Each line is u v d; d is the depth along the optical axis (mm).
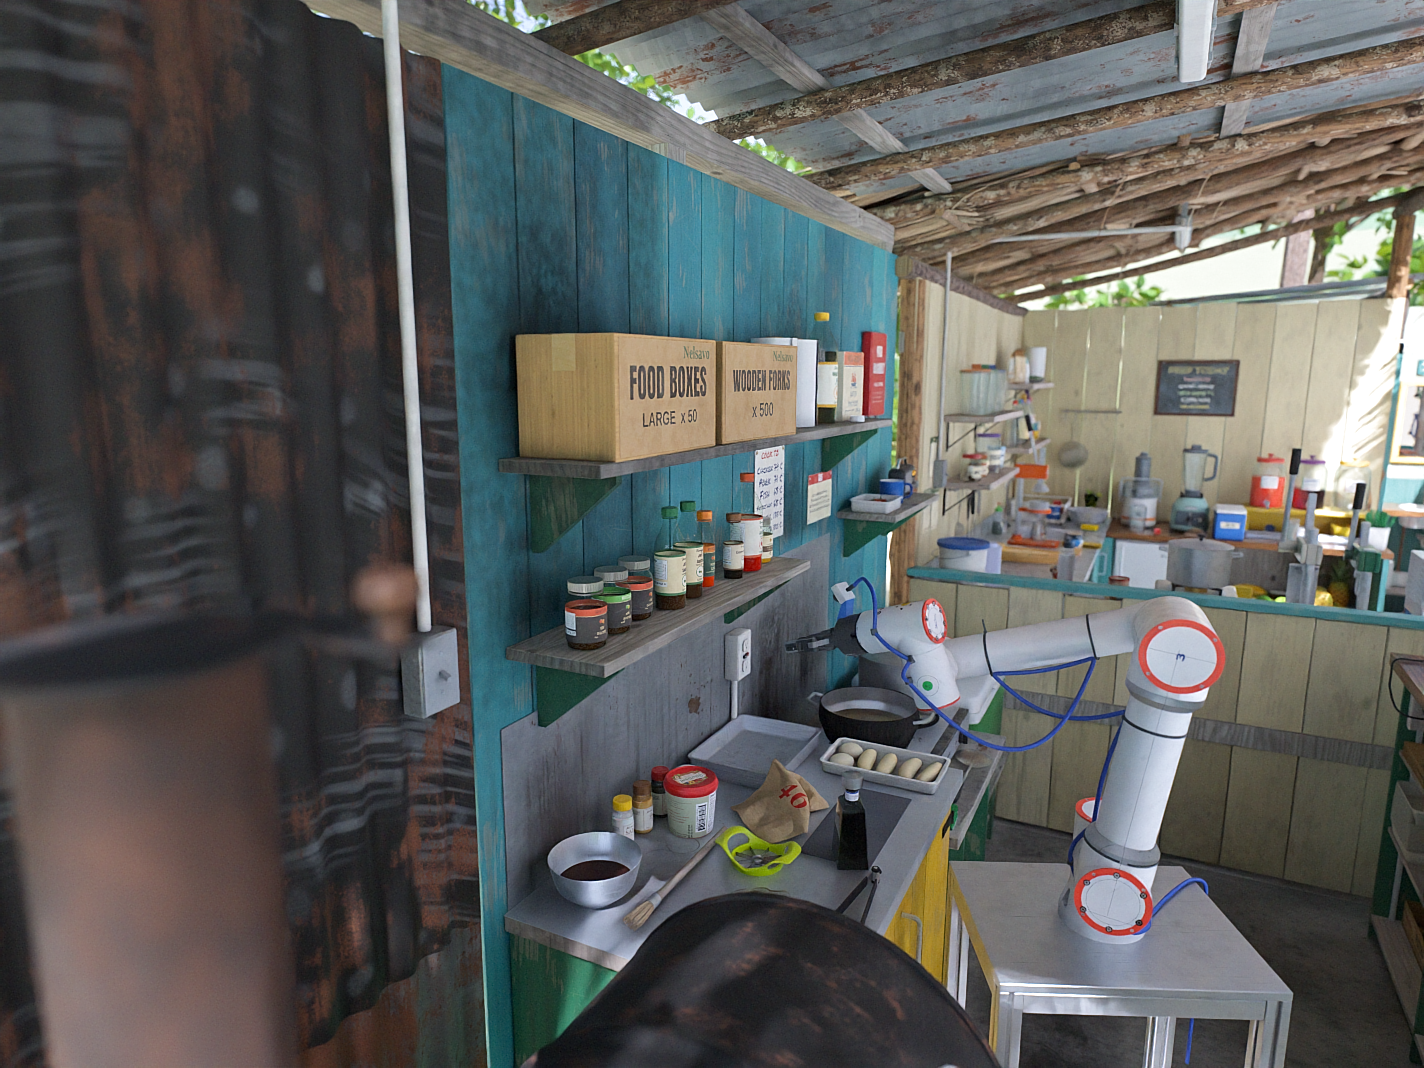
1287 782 3176
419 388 1299
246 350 1065
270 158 1072
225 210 1030
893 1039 975
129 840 332
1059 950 1561
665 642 1597
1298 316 5187
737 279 2192
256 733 369
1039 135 2455
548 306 1546
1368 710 3031
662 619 1690
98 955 337
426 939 1425
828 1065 909
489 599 1473
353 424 1214
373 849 1312
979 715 2918
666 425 1538
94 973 338
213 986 356
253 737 366
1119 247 4855
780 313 2447
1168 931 1615
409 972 1378
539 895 1630
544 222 1517
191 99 969
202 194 989
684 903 1607
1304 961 2810
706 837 1835
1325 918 3032
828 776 2113
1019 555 4399
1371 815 3075
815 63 1995
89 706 320
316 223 1121
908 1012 1019
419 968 1421
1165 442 5603
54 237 863
